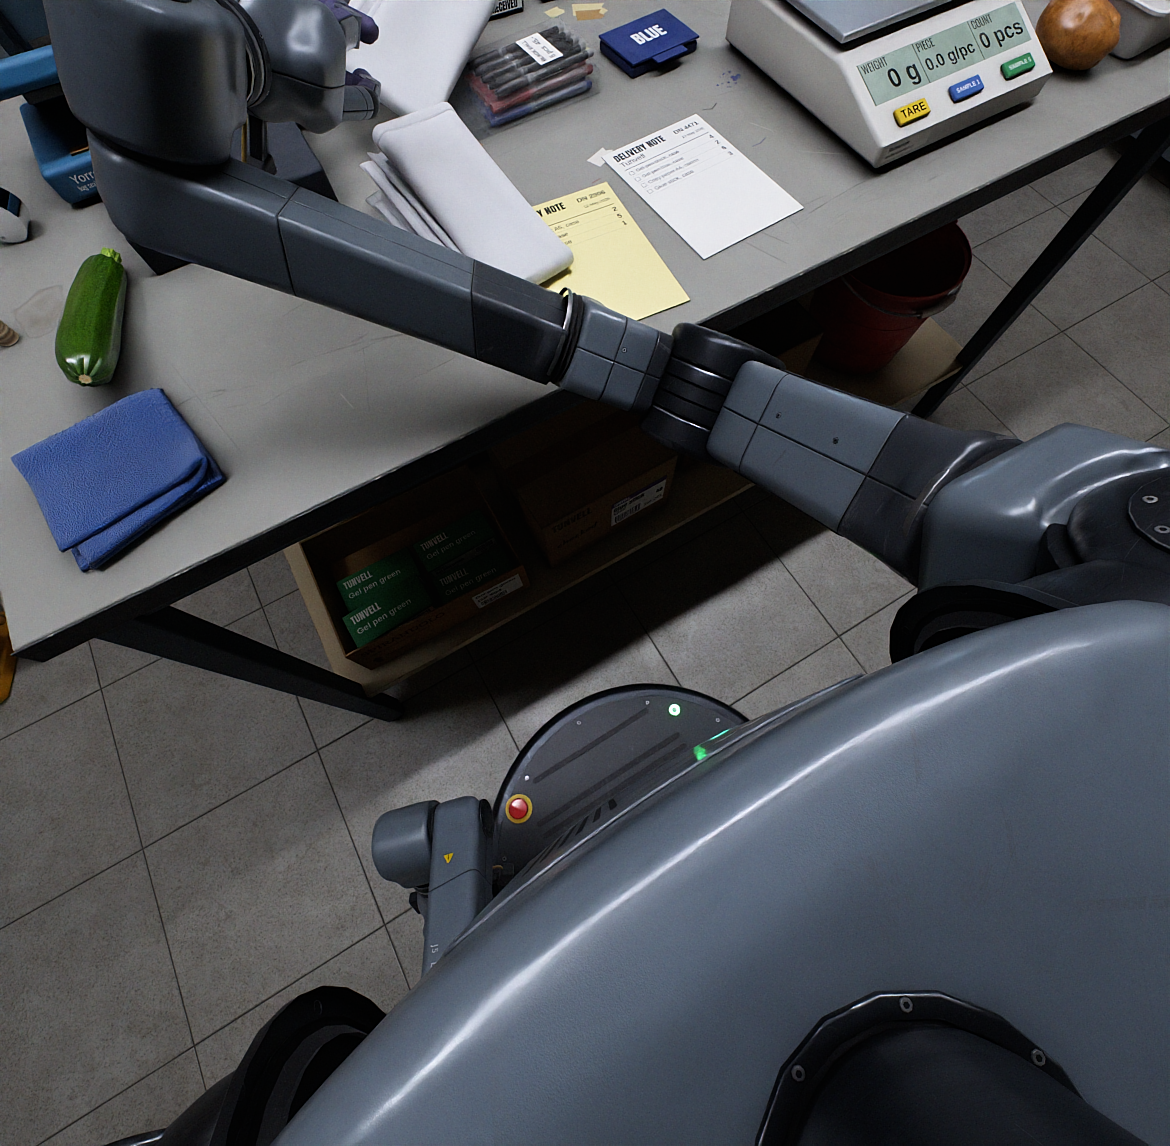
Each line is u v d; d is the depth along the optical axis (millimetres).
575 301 444
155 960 1117
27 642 470
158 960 1117
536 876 162
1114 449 255
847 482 339
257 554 524
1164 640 135
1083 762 125
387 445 537
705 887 117
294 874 1171
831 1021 107
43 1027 1079
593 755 1002
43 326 594
